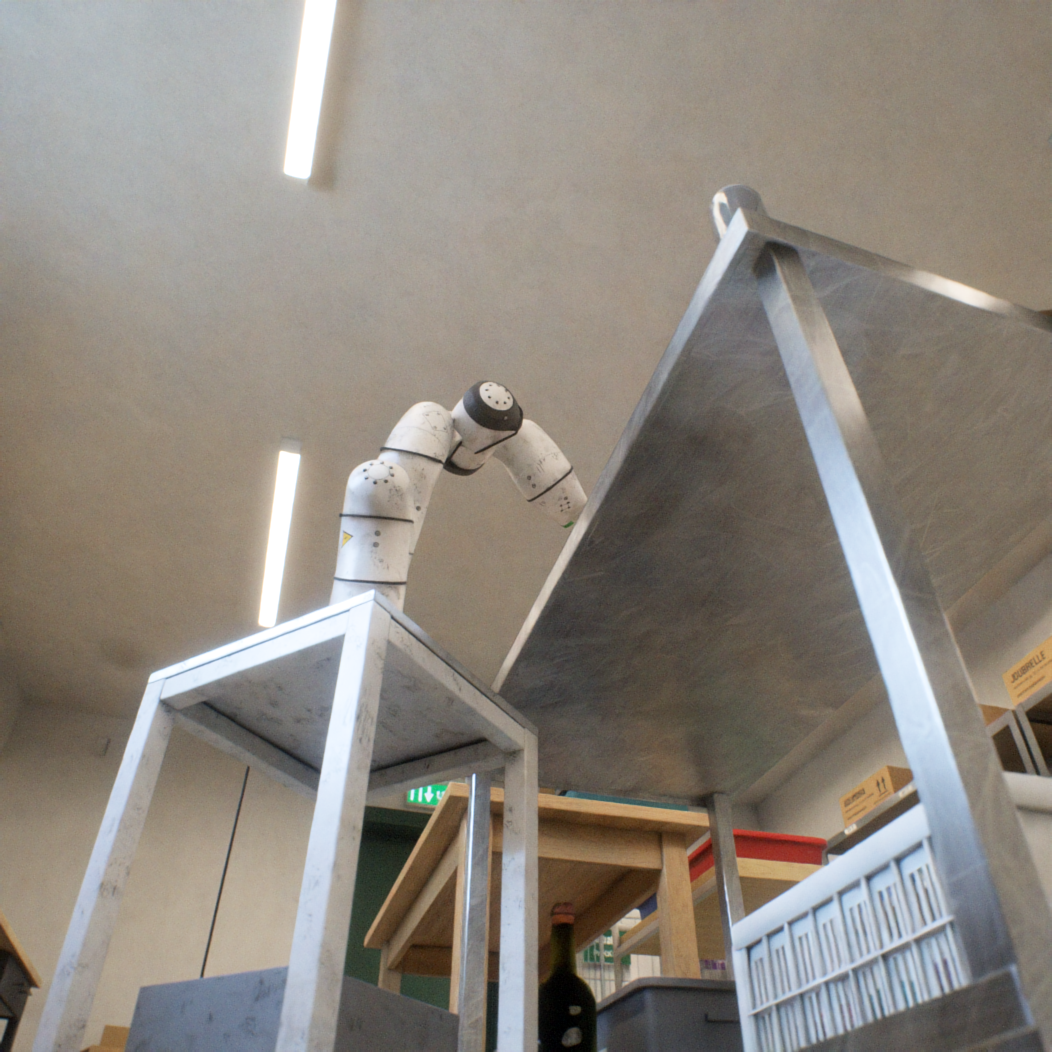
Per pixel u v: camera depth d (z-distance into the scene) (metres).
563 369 2.991
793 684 1.465
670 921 1.788
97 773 4.536
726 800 1.777
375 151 2.400
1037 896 0.413
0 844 4.142
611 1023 1.122
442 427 1.534
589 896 2.256
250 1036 0.770
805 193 2.503
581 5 2.117
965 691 0.497
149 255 2.630
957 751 0.463
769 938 0.814
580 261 2.674
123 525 3.569
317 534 3.624
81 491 3.413
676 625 1.329
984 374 0.966
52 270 2.658
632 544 1.184
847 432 0.646
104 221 2.538
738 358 0.949
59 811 4.343
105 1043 3.654
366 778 0.857
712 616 1.312
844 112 2.320
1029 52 2.182
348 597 1.241
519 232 2.598
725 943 1.596
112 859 0.942
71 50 2.161
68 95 2.250
